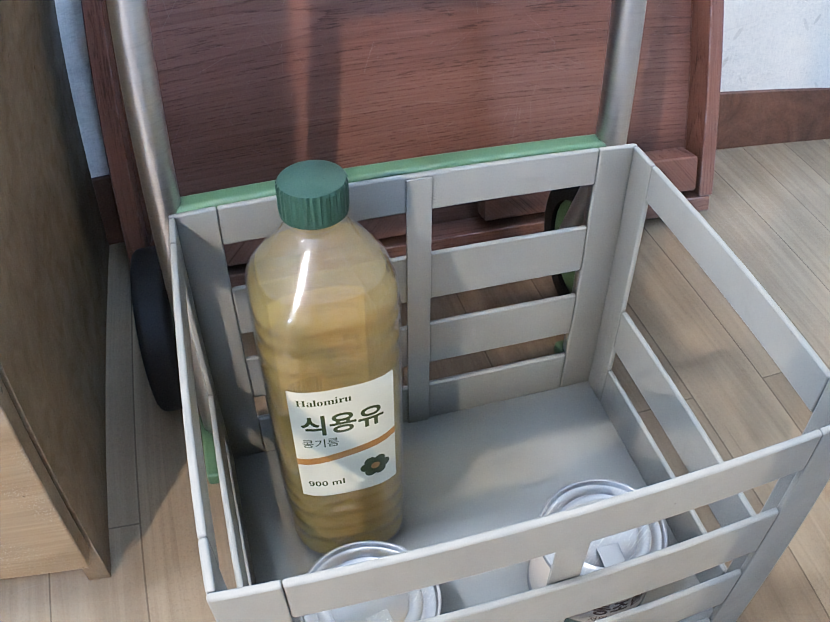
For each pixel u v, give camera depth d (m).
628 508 0.300
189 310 0.445
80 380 0.557
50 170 0.558
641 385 0.540
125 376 0.660
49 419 0.449
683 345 0.688
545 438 0.591
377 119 0.721
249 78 0.669
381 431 0.440
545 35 0.723
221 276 0.465
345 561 0.473
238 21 0.642
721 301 0.733
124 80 0.403
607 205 0.515
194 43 0.640
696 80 0.772
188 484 0.576
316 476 0.451
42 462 0.419
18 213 0.451
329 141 0.719
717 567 0.469
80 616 0.486
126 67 0.396
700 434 0.470
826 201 0.873
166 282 0.501
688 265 0.774
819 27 0.875
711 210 0.849
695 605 0.405
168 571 0.519
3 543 0.431
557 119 0.770
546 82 0.747
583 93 0.763
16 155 0.459
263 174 0.716
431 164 0.502
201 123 0.677
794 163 0.938
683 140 0.821
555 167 0.482
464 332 0.555
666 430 0.514
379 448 0.449
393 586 0.287
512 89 0.742
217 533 0.545
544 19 0.715
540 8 0.708
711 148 0.792
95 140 0.729
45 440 0.430
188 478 0.581
